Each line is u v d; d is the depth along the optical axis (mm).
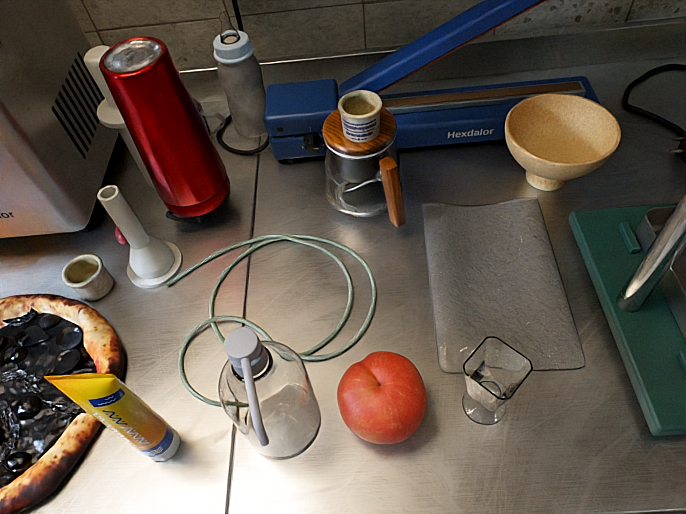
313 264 632
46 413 537
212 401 534
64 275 607
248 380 362
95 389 382
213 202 652
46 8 606
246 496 482
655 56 805
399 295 596
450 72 815
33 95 568
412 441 498
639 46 790
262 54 816
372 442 471
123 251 672
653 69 784
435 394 523
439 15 774
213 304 607
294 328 582
